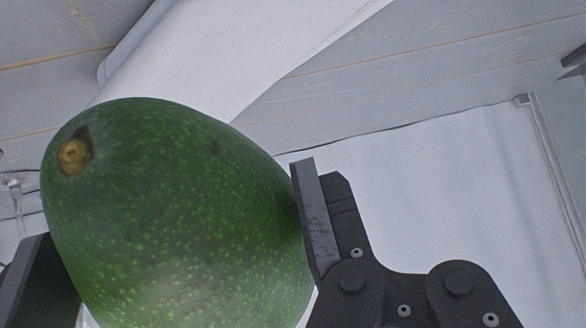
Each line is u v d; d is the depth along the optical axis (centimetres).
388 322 9.2
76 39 32.4
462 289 8.6
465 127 89.6
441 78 64.4
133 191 10.4
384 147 87.4
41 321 12.0
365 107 68.9
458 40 51.7
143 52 27.9
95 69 37.2
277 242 12.6
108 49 34.8
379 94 64.2
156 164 10.6
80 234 10.7
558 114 207.7
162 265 10.9
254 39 29.6
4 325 10.9
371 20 41.3
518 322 8.1
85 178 10.4
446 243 85.5
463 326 8.2
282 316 13.2
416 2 40.2
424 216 86.7
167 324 11.6
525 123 90.0
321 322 8.9
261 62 31.4
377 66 53.2
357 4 29.4
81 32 31.7
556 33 58.2
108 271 11.0
